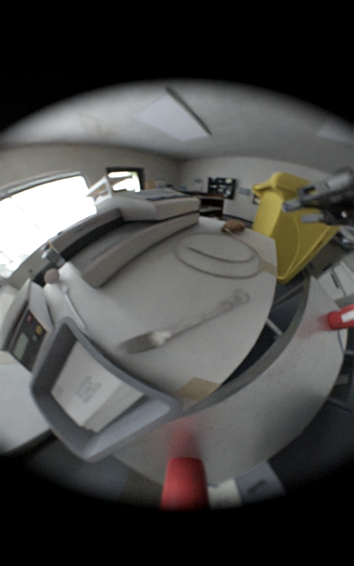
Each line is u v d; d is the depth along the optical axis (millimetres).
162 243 239
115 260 165
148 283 178
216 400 109
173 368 110
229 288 170
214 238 251
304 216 67
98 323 141
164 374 104
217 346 125
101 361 74
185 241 241
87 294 170
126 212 168
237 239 252
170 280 179
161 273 188
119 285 178
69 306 156
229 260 198
